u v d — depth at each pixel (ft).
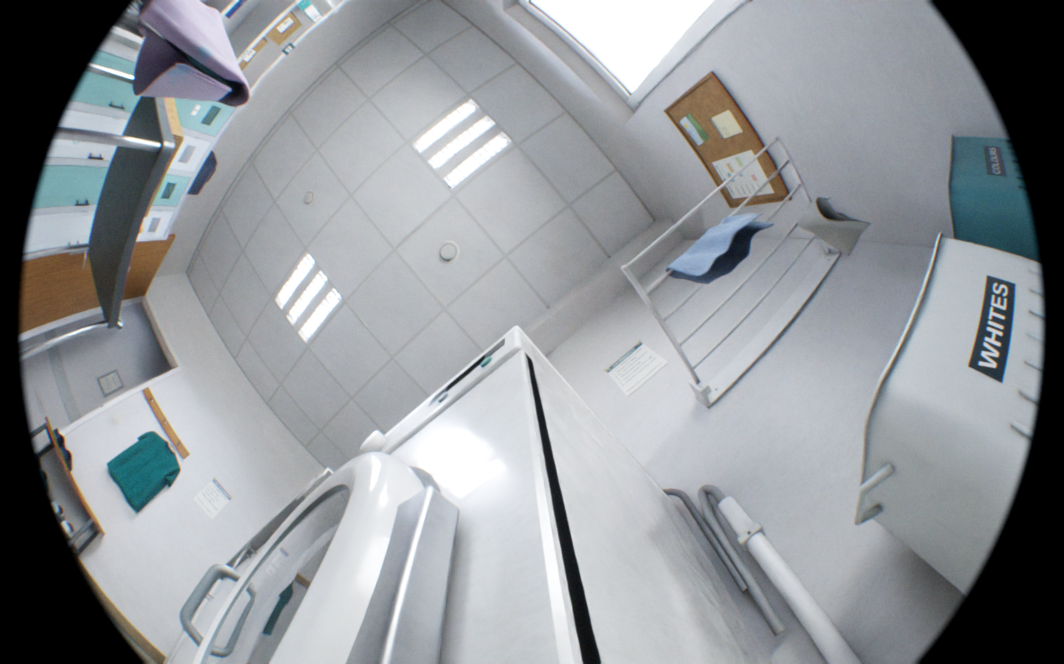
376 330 7.609
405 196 6.951
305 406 7.925
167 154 1.005
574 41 4.589
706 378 3.027
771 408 2.087
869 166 1.572
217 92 0.754
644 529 0.773
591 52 4.667
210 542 3.235
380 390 7.965
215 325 7.096
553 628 0.226
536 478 0.496
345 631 0.219
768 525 1.370
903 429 0.427
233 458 5.446
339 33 4.833
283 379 7.682
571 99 6.122
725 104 2.868
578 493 0.580
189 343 5.768
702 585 0.790
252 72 3.738
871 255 1.997
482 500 0.536
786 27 1.293
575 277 7.680
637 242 6.955
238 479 5.197
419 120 6.529
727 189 4.164
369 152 6.596
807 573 0.896
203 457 4.517
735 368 2.734
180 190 3.413
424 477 0.864
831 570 0.783
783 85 1.914
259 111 5.029
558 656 0.189
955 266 0.375
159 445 3.250
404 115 6.455
